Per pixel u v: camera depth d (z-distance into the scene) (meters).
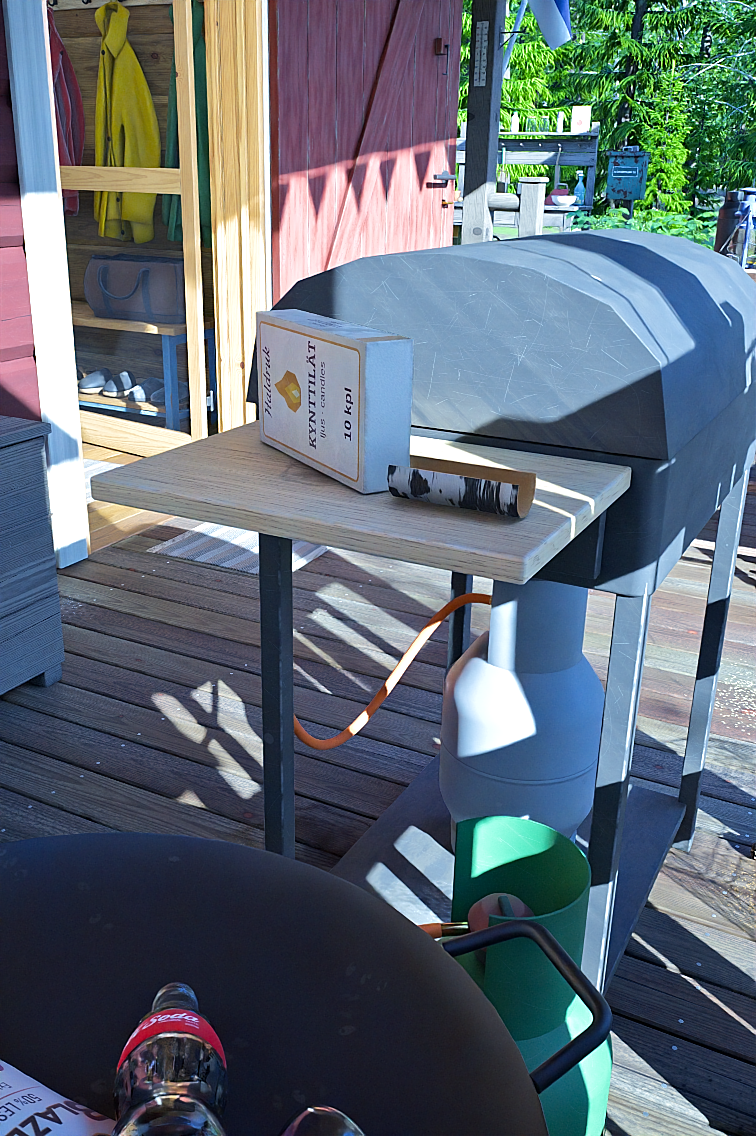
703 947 1.561
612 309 0.961
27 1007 0.595
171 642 2.516
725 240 3.288
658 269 1.212
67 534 2.942
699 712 1.689
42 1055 0.563
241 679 2.343
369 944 0.622
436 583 2.911
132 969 0.621
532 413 1.028
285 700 1.316
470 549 0.774
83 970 0.620
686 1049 1.378
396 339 0.860
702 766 1.721
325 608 2.730
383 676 2.371
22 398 2.729
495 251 1.077
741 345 1.302
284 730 1.328
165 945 0.636
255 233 3.537
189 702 2.237
